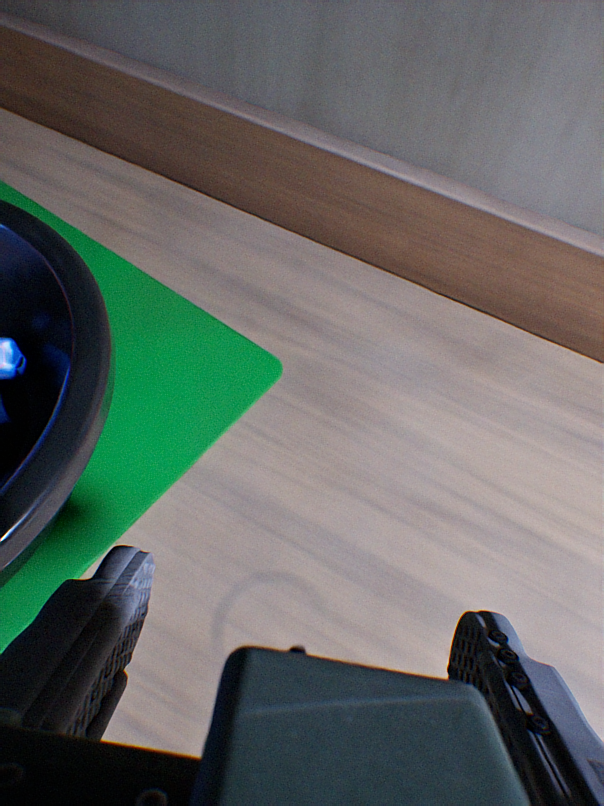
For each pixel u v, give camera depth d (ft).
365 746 0.191
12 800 0.229
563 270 1.385
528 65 1.186
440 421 1.381
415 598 1.141
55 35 1.674
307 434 1.333
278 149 1.536
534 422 1.399
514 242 1.395
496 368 1.485
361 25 1.288
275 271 1.623
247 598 1.116
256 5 1.370
